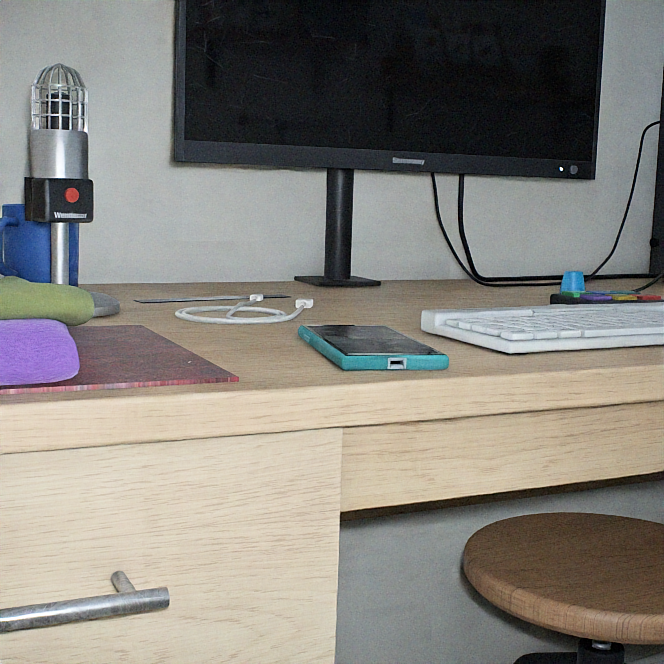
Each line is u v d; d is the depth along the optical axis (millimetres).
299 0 1049
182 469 611
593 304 952
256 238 1334
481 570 1050
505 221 1502
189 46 1006
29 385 580
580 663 1107
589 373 713
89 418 562
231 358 712
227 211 1311
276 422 612
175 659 628
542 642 1654
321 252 1378
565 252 1558
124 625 610
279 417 613
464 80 1148
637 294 1078
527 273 1533
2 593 574
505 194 1495
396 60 1107
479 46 1150
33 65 1181
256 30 1033
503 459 738
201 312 964
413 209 1431
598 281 1471
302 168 1348
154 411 578
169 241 1284
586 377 712
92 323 866
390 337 764
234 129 1038
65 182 892
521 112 1188
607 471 784
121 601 561
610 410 776
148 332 802
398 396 647
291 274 1364
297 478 646
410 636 1536
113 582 595
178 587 621
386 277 1428
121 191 1248
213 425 595
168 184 1272
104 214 1243
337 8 1068
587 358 762
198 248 1302
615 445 784
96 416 563
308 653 669
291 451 642
